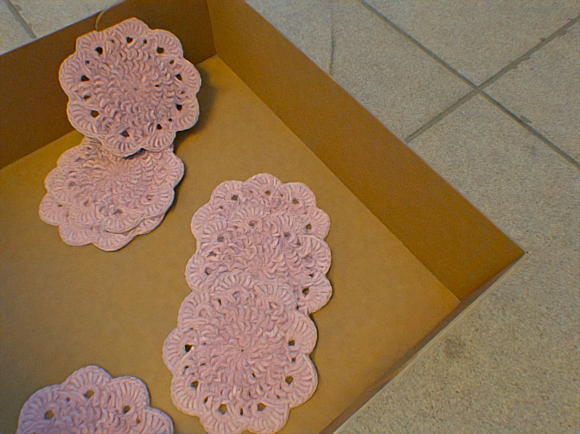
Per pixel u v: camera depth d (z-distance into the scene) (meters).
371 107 0.436
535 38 0.480
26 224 0.377
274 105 0.420
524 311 0.341
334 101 0.326
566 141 0.416
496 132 0.422
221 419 0.301
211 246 0.353
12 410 0.309
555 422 0.305
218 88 0.447
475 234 0.278
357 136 0.328
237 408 0.303
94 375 0.315
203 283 0.341
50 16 0.501
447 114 0.434
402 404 0.311
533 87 0.447
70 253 0.364
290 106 0.393
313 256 0.350
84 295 0.347
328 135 0.365
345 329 0.334
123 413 0.305
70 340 0.331
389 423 0.306
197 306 0.331
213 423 0.299
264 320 0.326
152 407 0.310
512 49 0.473
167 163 0.394
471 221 0.274
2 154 0.392
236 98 0.441
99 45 0.360
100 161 0.395
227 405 0.304
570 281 0.352
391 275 0.354
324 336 0.332
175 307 0.343
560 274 0.355
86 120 0.365
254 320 0.326
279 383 0.309
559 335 0.333
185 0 0.393
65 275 0.355
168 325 0.336
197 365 0.314
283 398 0.306
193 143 0.415
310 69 0.328
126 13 0.361
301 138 0.413
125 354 0.326
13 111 0.367
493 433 0.302
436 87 0.448
